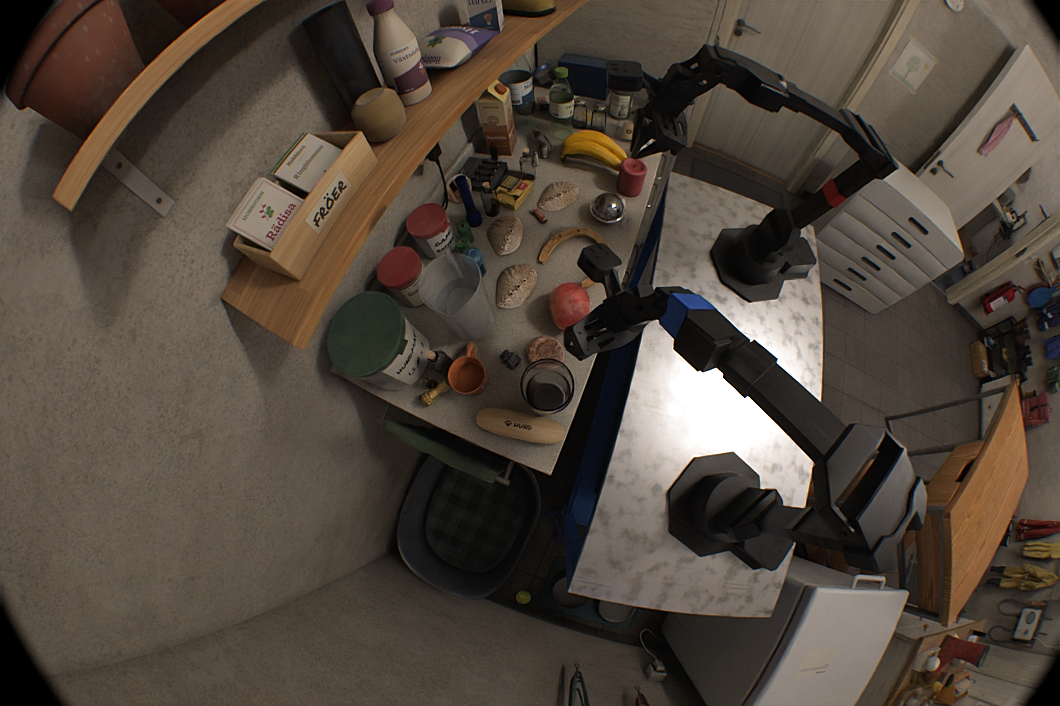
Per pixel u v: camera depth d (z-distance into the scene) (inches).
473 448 57.79
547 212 31.16
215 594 13.96
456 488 54.30
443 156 30.20
